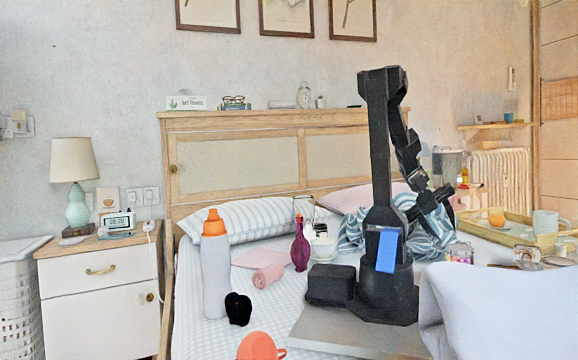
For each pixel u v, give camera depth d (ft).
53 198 5.436
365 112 6.732
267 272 2.981
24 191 5.292
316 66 7.038
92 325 4.551
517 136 9.328
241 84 6.478
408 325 2.108
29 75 5.261
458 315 0.984
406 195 3.809
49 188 5.411
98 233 4.904
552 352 0.981
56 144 4.819
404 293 2.259
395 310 2.239
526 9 9.274
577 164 8.536
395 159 7.155
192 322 2.475
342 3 7.164
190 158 5.577
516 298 1.157
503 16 8.963
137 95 5.827
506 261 3.259
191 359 2.055
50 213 5.428
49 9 5.324
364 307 2.311
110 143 5.703
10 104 5.188
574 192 8.639
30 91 5.273
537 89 9.350
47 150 5.382
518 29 9.188
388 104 2.532
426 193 2.868
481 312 1.025
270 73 6.681
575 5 8.372
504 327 1.046
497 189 8.518
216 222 2.492
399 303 2.240
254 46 6.544
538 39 9.266
